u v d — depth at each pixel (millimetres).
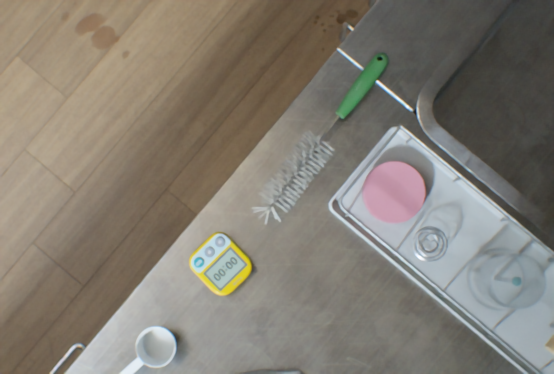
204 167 2258
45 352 2232
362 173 1328
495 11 1418
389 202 1376
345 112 1386
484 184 1404
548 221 1398
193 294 1394
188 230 1400
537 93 1577
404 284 1395
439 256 1393
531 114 1575
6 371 2229
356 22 2280
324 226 1400
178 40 2277
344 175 1405
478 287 1391
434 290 1390
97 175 2257
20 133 2264
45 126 2265
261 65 2273
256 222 1401
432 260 1363
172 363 1388
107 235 2249
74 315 2237
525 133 1573
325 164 1406
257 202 1402
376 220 1397
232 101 2268
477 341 1390
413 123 1409
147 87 2270
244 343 1390
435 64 1415
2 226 2250
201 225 1400
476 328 1386
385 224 1396
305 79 2271
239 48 2276
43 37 2278
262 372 1373
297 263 1397
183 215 2251
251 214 1401
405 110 1411
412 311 1392
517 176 1569
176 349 1389
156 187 2256
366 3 2282
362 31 1418
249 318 1392
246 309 1393
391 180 1378
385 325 1391
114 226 2250
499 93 1577
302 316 1392
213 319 1392
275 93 2269
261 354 1389
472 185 1327
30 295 2240
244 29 2279
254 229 1400
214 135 2263
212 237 1378
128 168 2258
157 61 2274
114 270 2244
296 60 2274
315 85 1413
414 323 1391
